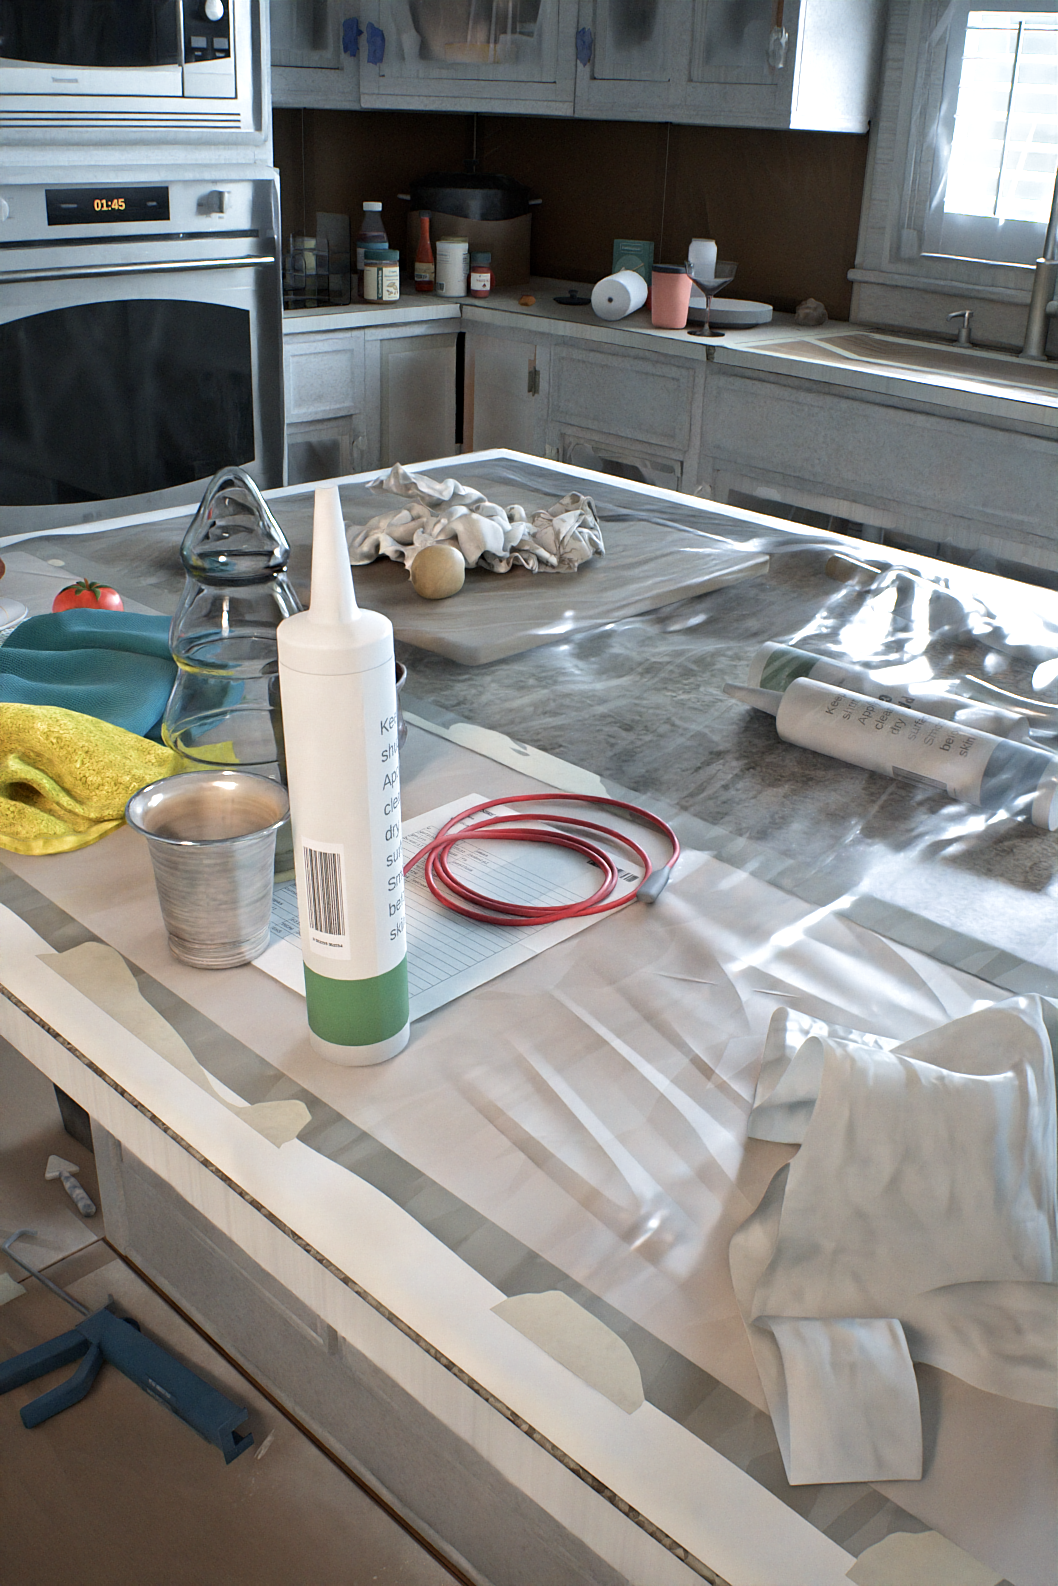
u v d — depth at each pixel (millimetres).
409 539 1414
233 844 726
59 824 876
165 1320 1741
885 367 2778
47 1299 1761
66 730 926
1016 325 3107
